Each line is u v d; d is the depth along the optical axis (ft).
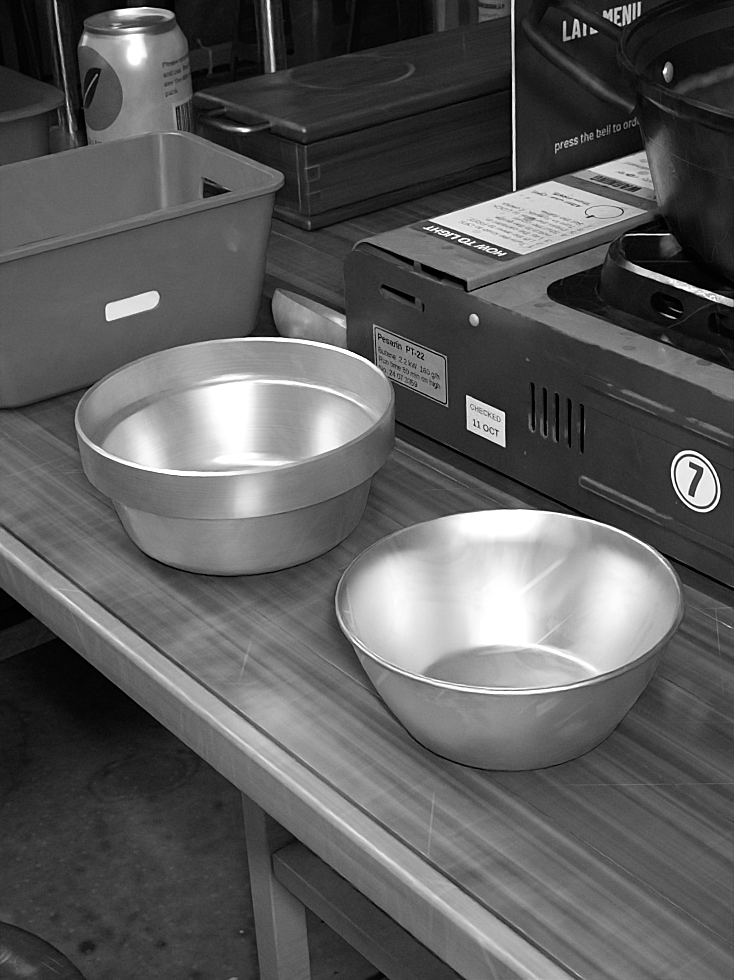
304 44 12.531
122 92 3.353
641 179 2.692
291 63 12.635
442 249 2.462
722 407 2.037
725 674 2.037
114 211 3.093
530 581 2.076
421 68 3.682
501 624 2.082
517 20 3.284
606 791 1.856
